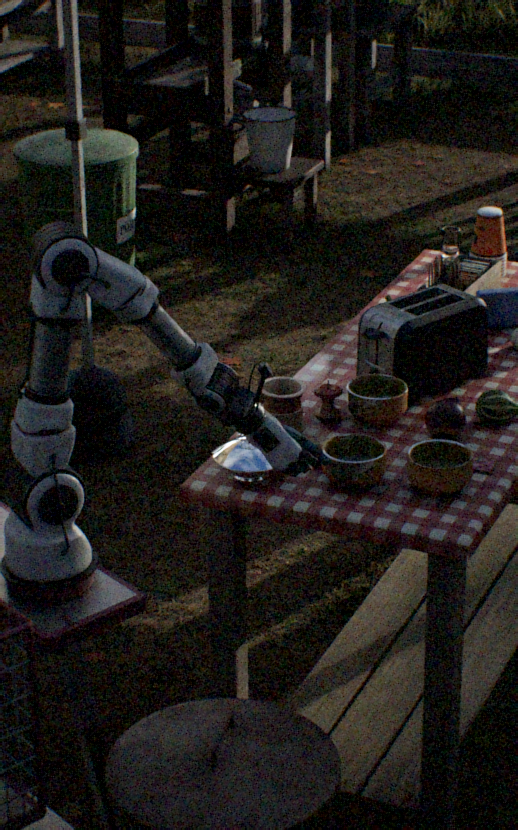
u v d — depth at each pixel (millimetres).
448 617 3500
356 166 8281
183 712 3377
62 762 4272
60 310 3091
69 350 3149
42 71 9800
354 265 7169
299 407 3760
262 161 7268
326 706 4046
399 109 9052
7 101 9293
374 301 4424
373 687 4112
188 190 7419
